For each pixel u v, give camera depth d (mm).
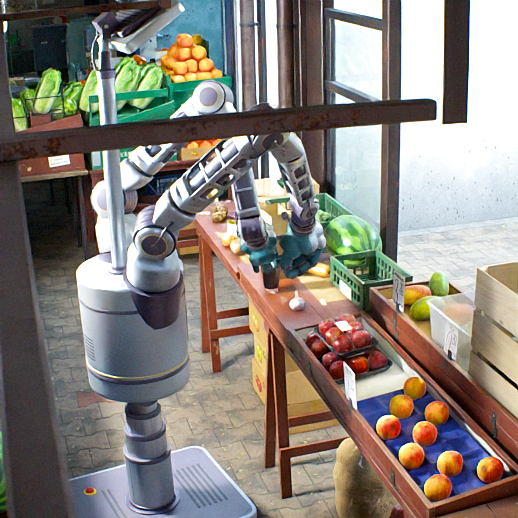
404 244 6387
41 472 330
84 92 5427
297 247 2869
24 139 784
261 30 5094
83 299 2743
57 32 14408
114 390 2793
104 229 2863
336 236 3544
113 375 2772
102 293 2672
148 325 2713
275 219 3412
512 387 2247
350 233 3504
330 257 3402
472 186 6714
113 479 3264
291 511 3498
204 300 4696
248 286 3560
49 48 14463
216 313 4568
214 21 10742
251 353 4846
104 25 2493
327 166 4402
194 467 3337
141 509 3069
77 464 3838
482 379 2402
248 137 2358
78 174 5506
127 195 2873
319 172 4468
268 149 2369
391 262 3333
